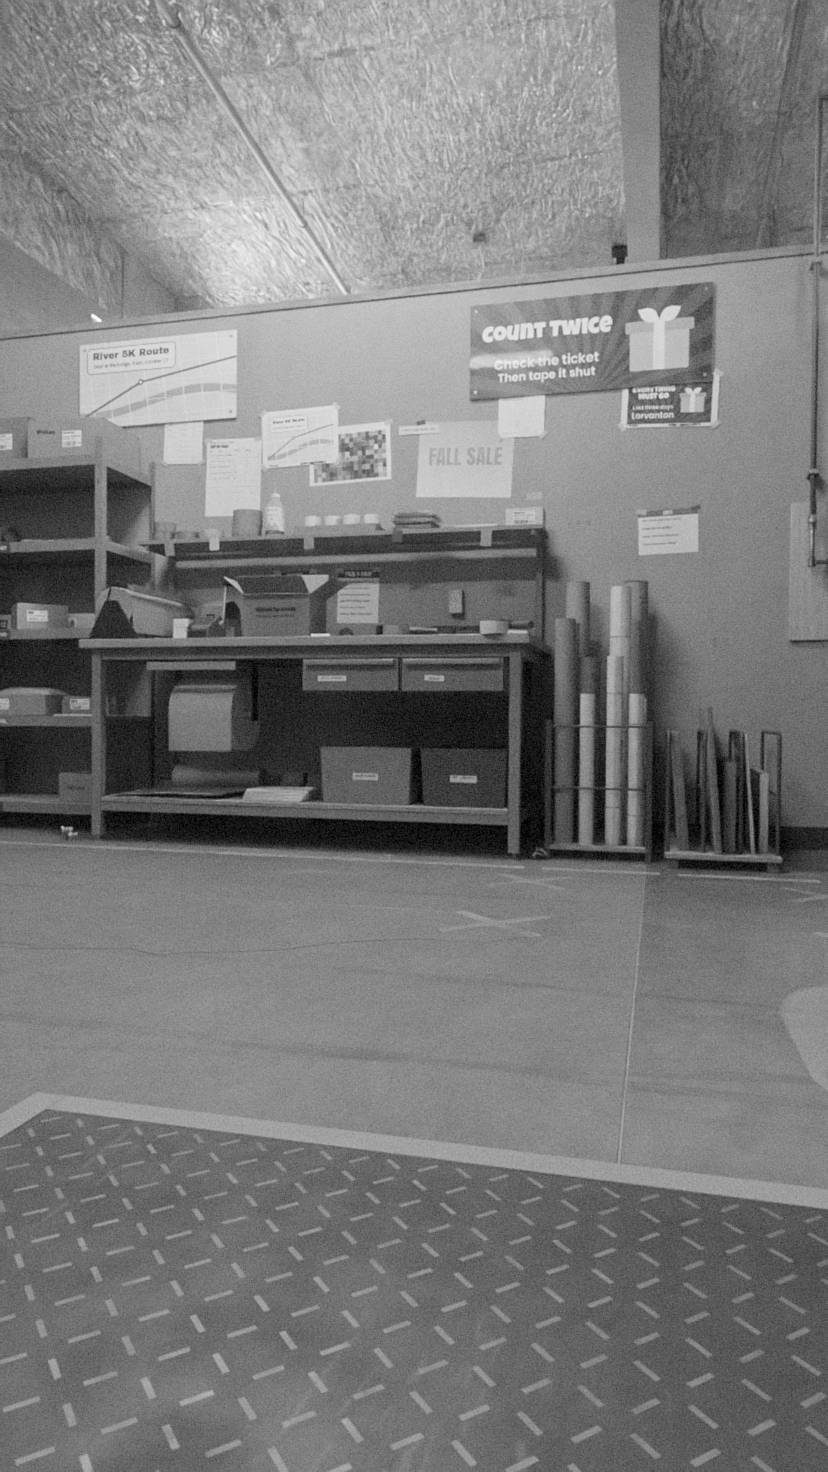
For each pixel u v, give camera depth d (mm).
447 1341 880
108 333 5105
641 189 5764
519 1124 1360
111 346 5087
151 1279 972
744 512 4312
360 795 4091
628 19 4521
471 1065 1588
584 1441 760
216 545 4641
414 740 4718
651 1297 949
